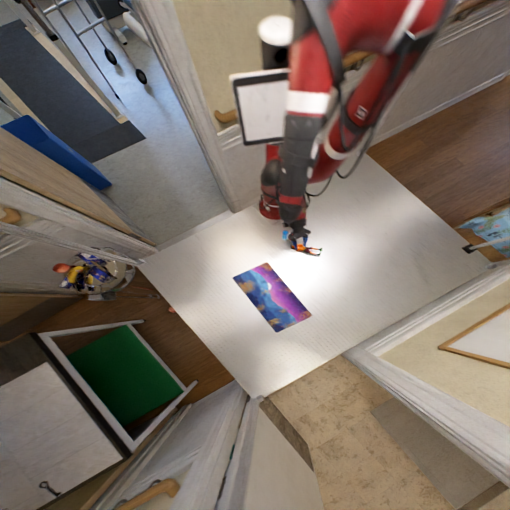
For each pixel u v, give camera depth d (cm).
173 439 109.6
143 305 165.4
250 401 124.9
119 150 186.6
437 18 21.7
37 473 78.3
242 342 84.2
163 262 89.4
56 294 145.8
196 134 94.0
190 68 67.9
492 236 95.2
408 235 90.9
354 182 95.1
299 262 89.2
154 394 133.5
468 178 181.5
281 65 35.5
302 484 103.5
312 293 87.1
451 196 178.9
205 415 118.8
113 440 80.1
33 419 81.1
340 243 90.5
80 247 61.4
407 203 93.2
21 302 129.4
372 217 92.2
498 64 168.8
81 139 184.2
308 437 150.4
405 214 92.4
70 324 163.3
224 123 93.7
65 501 88.6
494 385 44.3
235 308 86.3
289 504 84.4
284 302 86.5
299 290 87.4
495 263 85.9
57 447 79.6
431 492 144.8
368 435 150.5
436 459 100.6
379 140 185.2
